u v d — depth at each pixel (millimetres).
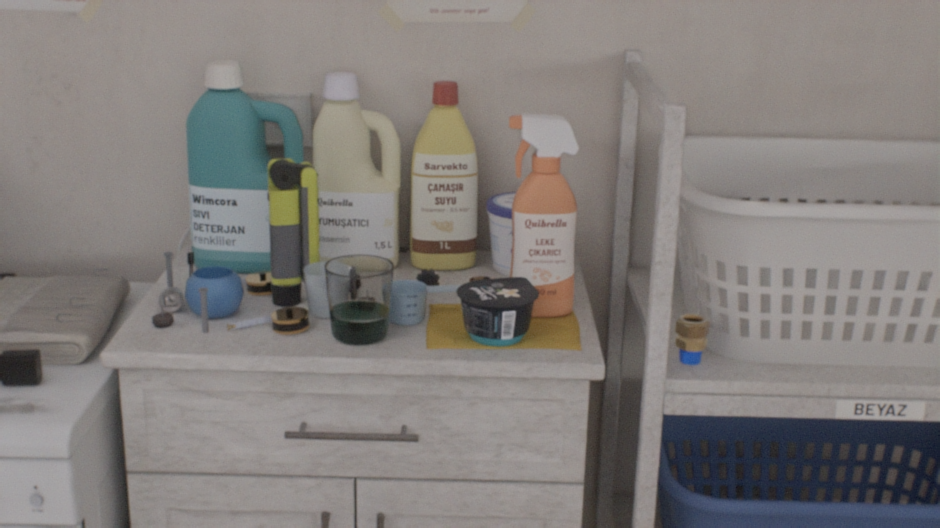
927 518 1548
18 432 1383
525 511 1541
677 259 1897
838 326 1506
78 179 1867
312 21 1785
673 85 1809
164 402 1501
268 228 1716
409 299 1553
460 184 1736
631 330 1937
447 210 1746
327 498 1539
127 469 1529
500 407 1499
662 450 1682
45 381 1503
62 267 1914
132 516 1550
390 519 1547
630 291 1915
